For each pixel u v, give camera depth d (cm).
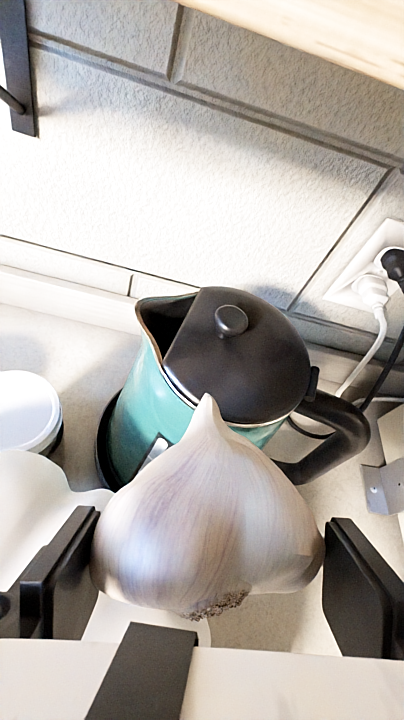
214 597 9.7
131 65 27.5
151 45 26.4
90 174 34.7
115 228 39.4
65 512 19.6
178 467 10.6
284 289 44.1
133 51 26.8
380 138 29.8
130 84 28.5
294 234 37.8
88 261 43.5
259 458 11.0
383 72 7.1
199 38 25.8
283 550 9.6
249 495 9.9
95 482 39.6
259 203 35.4
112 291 47.2
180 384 23.5
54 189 36.3
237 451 11.0
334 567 10.7
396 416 49.0
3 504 18.2
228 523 9.5
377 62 6.9
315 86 27.4
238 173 33.3
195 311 27.1
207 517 9.3
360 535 10.3
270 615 37.0
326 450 31.5
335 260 40.0
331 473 47.7
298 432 49.8
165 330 32.4
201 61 26.9
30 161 34.3
